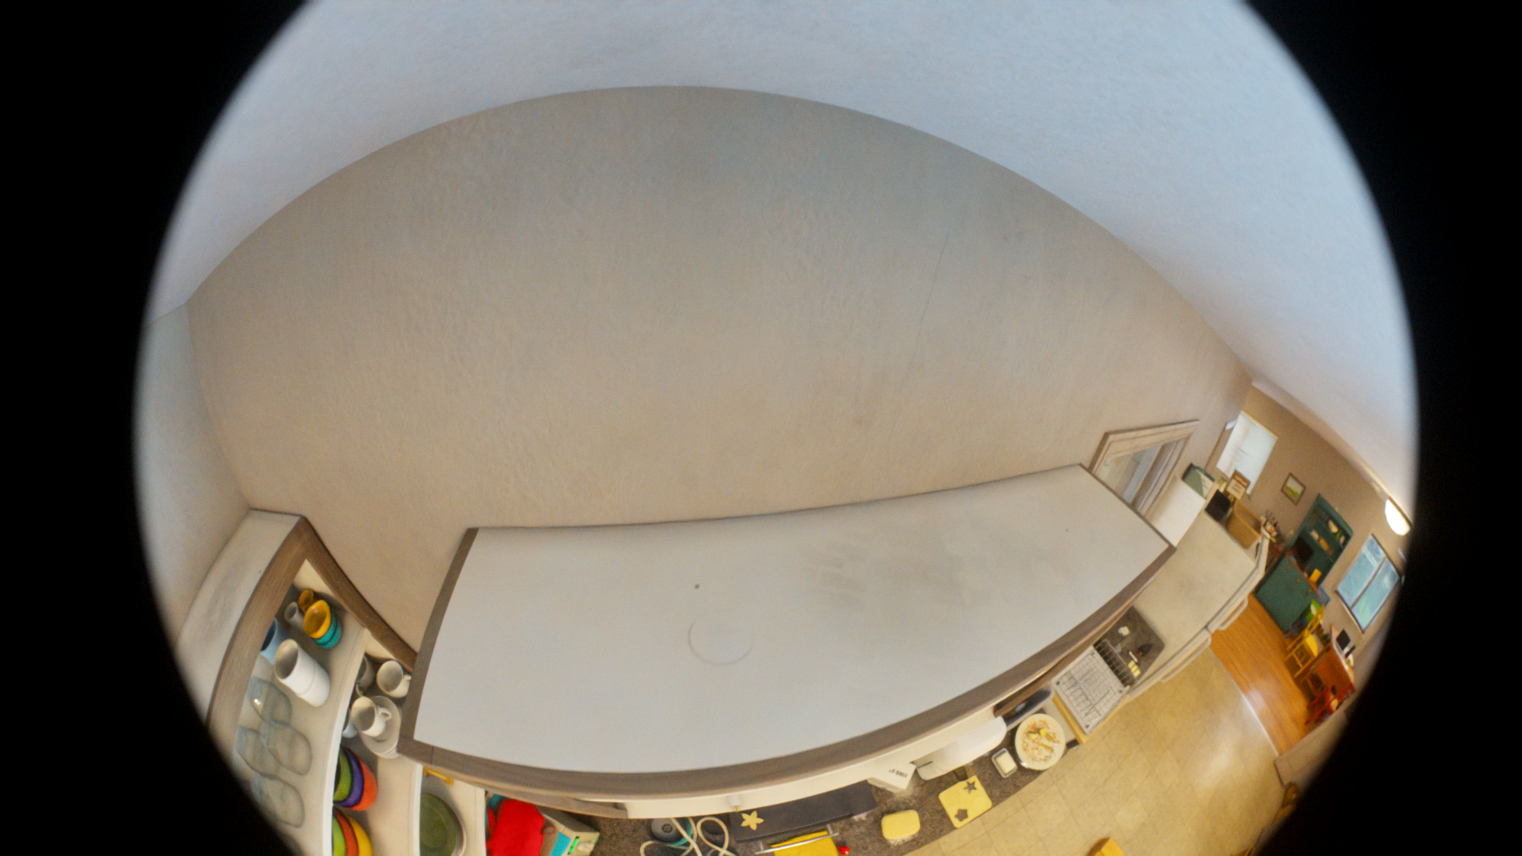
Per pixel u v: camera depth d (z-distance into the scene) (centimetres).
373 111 6.8
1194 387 69.6
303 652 15.7
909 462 44.7
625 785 15.8
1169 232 20.7
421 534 32.2
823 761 19.1
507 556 31.5
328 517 25.8
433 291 21.3
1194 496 88.9
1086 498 48.7
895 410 39.9
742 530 40.1
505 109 15.7
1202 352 61.5
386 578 33.7
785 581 34.4
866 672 25.9
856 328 33.7
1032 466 54.0
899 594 33.4
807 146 24.0
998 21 6.7
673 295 28.2
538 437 31.1
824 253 29.3
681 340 30.4
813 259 29.4
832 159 25.0
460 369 25.5
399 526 30.7
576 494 35.4
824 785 57.2
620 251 25.2
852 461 42.1
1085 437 55.6
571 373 29.1
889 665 26.5
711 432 35.7
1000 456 49.7
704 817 72.2
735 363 32.7
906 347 36.1
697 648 27.0
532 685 20.7
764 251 28.1
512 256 22.6
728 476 38.9
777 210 26.5
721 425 35.6
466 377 26.1
